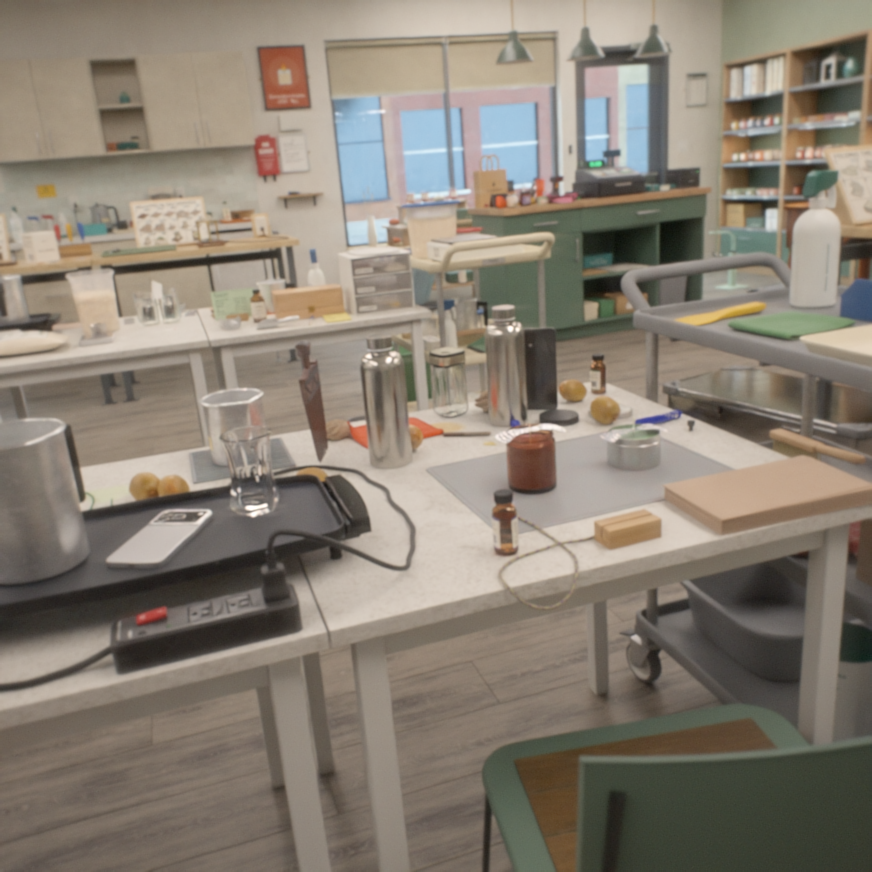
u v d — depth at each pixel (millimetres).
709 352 5004
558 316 5557
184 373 5645
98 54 6508
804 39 7139
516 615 997
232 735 1887
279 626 872
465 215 7145
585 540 1034
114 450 4067
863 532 1297
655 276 1788
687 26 7980
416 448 1435
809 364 1238
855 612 1233
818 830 598
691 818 587
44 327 2909
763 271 7672
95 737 1919
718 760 566
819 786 578
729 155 7932
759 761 562
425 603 918
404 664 2100
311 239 7393
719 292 6982
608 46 7787
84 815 1679
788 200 7271
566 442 1397
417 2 7151
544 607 926
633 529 1010
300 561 1058
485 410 1592
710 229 8650
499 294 5538
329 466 1362
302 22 6908
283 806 1660
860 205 3140
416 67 7347
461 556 1022
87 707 818
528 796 1016
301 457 1438
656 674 1911
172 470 1427
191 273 6562
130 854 1570
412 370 3842
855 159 3202
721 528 1019
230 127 6641
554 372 1566
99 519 1099
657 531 1025
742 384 3045
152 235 5193
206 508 1105
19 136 6200
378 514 1169
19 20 6289
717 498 1073
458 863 1490
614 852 598
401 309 2892
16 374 2519
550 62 7713
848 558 1390
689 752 1068
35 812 1699
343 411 4417
